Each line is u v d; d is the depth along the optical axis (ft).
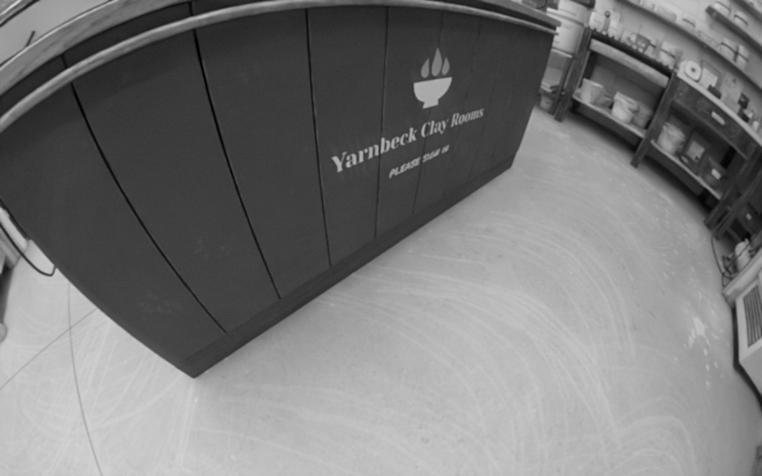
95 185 0.820
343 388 2.115
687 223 3.891
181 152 1.050
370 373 2.204
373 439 1.864
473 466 1.713
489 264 2.968
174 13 0.648
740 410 1.338
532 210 3.615
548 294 2.726
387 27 1.311
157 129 0.907
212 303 1.731
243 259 1.713
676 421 1.623
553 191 3.970
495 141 3.230
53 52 0.380
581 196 3.966
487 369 2.225
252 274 1.850
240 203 1.455
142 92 0.767
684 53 3.211
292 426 1.895
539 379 2.142
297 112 1.342
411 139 2.123
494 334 2.439
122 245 1.060
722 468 0.973
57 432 1.371
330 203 1.968
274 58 1.063
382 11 1.210
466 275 2.865
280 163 1.478
